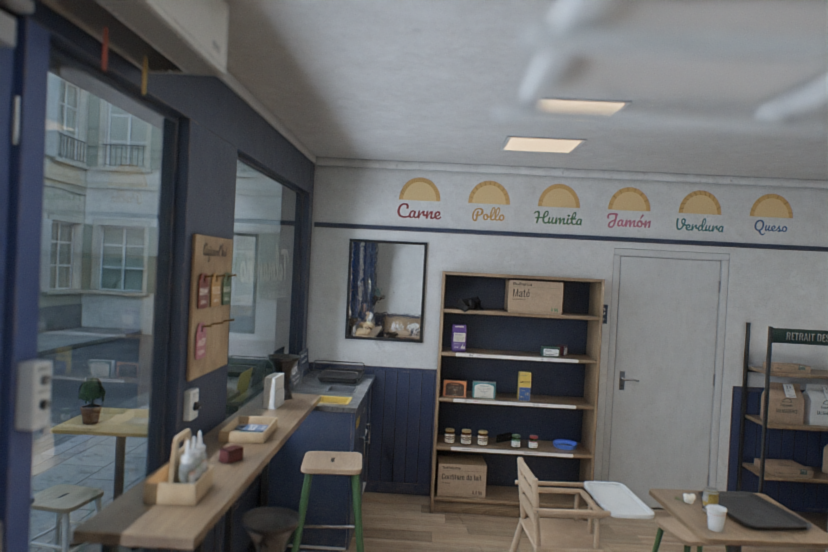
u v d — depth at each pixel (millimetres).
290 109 3480
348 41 2379
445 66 2613
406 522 4477
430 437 5021
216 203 2816
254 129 3342
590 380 4785
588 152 4252
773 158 4139
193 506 1960
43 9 1538
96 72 1872
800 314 4918
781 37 459
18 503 1537
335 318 5036
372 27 2228
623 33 463
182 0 1698
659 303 4968
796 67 599
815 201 4901
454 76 2741
